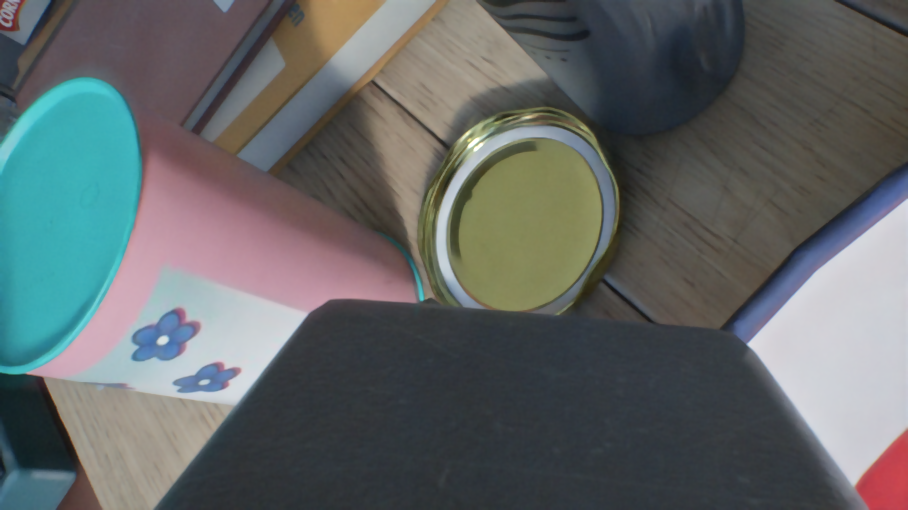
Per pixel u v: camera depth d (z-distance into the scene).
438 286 0.297
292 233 0.236
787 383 0.159
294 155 0.360
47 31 0.457
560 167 0.286
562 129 0.288
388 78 0.344
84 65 0.402
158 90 0.362
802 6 0.256
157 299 0.193
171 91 0.356
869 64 0.240
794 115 0.248
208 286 0.205
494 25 0.320
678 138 0.267
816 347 0.157
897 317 0.159
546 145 0.291
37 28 0.517
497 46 0.317
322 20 0.334
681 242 0.257
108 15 0.402
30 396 0.614
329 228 0.259
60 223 0.201
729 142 0.257
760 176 0.249
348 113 0.351
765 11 0.262
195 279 0.201
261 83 0.344
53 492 0.570
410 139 0.328
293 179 0.358
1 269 0.211
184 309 0.201
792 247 0.238
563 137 0.287
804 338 0.153
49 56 0.424
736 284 0.244
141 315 0.192
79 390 0.399
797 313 0.146
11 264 0.208
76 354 0.189
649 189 0.267
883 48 0.239
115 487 0.366
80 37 0.411
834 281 0.145
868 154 0.234
